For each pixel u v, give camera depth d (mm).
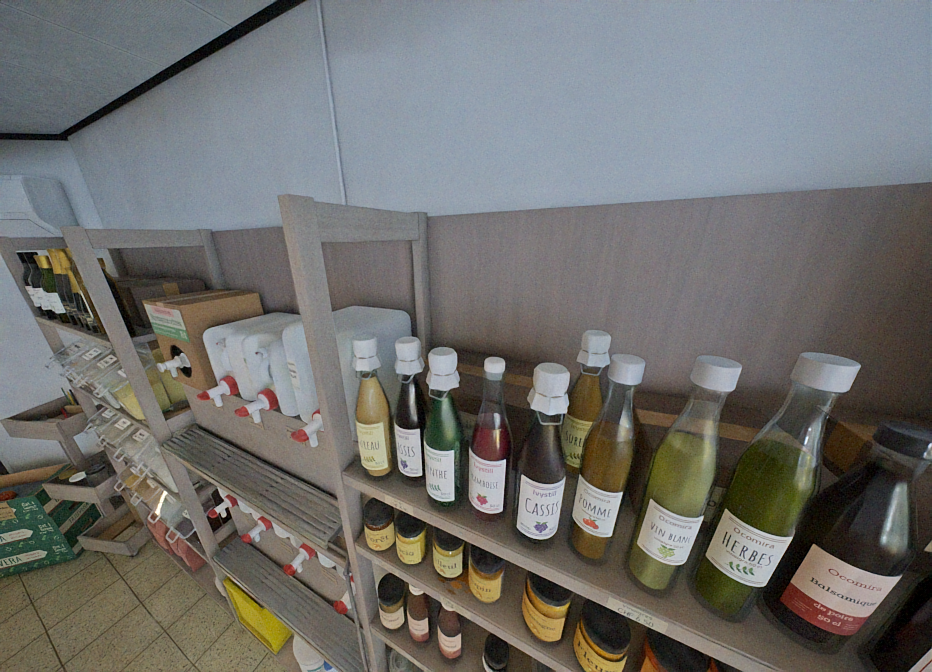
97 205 1676
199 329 923
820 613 295
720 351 543
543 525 395
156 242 1039
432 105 673
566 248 607
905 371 447
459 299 759
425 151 714
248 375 837
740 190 492
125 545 1864
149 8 749
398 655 836
